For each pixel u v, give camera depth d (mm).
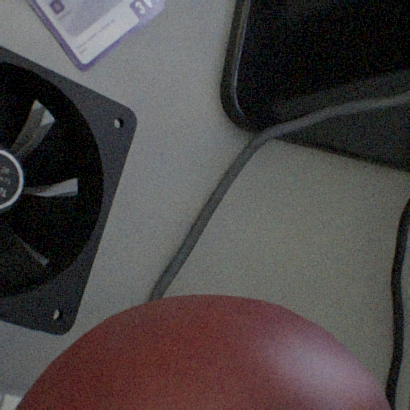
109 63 380
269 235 427
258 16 414
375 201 470
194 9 407
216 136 411
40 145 299
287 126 412
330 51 440
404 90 470
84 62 372
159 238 390
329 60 440
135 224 384
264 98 414
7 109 302
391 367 467
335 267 451
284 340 107
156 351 102
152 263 388
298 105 426
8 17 354
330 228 450
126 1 385
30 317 289
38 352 354
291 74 424
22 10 357
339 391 106
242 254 417
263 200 426
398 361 467
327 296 447
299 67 428
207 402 96
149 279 386
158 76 394
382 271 471
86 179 320
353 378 111
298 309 435
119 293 377
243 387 98
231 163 415
